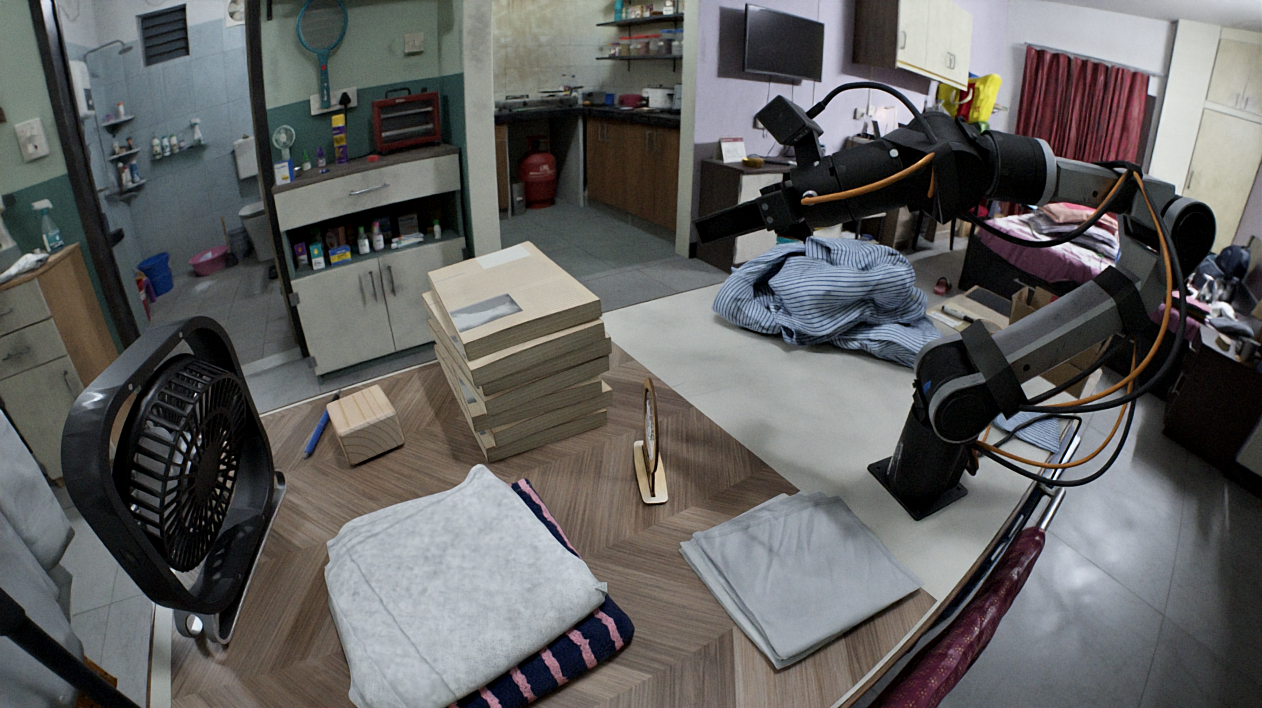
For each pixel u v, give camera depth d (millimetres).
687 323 806
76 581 898
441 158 1814
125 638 814
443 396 626
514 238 3514
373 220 1973
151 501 258
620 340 756
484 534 383
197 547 317
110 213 2409
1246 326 1493
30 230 1068
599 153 3815
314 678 295
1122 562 1104
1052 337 360
